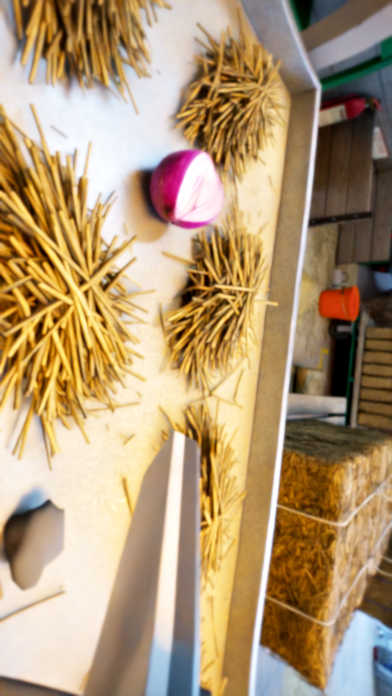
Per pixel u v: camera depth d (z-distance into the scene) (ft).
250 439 1.852
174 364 1.328
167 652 0.173
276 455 1.769
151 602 0.196
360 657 19.686
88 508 1.059
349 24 1.686
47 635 0.970
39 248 0.751
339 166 8.777
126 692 0.175
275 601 2.538
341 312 10.134
